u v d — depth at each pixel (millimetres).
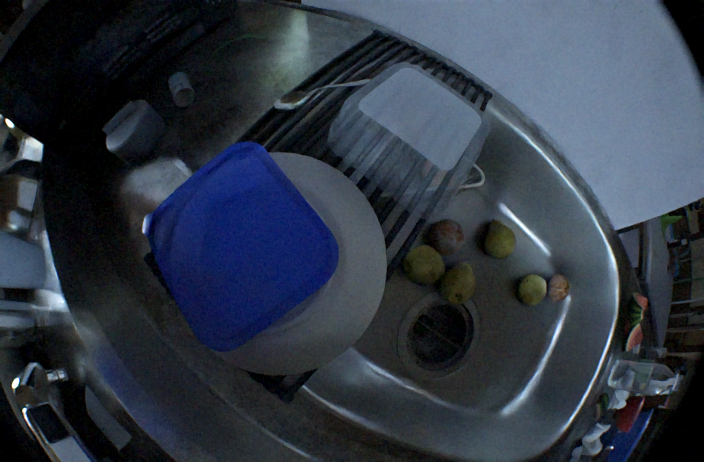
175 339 187
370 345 360
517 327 357
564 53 148
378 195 226
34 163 112
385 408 229
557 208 304
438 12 245
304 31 316
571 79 168
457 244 351
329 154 396
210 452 94
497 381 326
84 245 165
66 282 103
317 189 206
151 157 250
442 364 358
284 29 320
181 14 244
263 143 250
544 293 310
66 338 79
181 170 243
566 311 335
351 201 213
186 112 268
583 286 303
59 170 177
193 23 300
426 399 316
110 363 94
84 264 147
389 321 372
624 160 153
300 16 335
